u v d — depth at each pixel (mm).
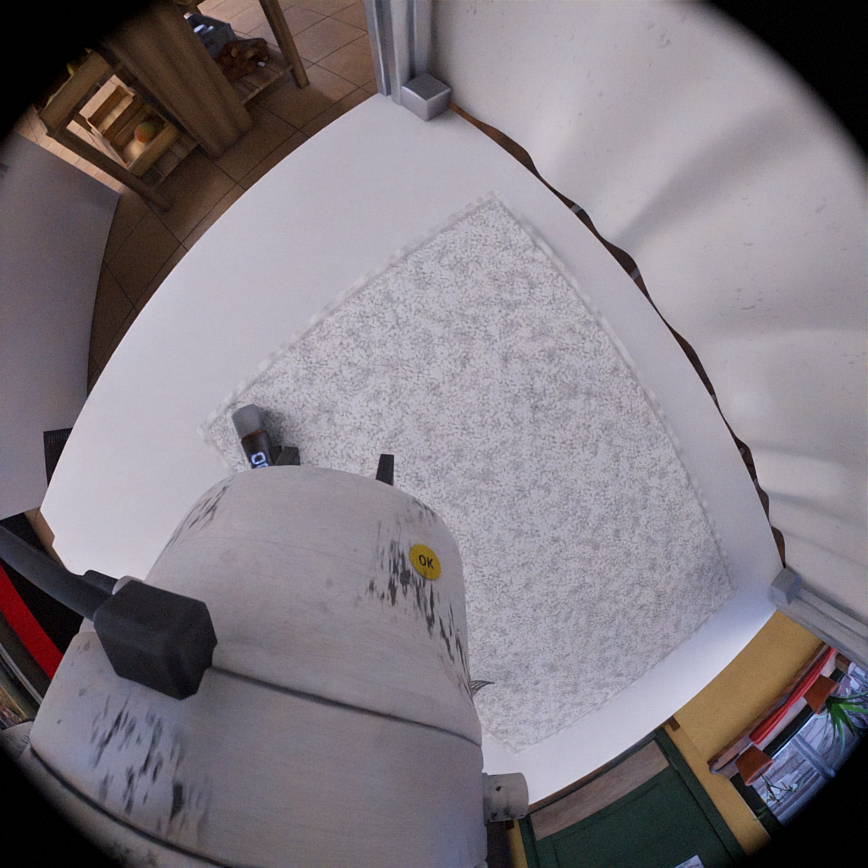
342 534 64
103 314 1085
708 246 212
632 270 457
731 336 262
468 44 197
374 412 333
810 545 303
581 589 358
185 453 339
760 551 365
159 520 349
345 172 305
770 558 368
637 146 191
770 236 148
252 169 1033
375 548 65
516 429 336
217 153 992
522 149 410
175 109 668
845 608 254
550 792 419
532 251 315
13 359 699
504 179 308
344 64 964
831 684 652
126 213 1028
